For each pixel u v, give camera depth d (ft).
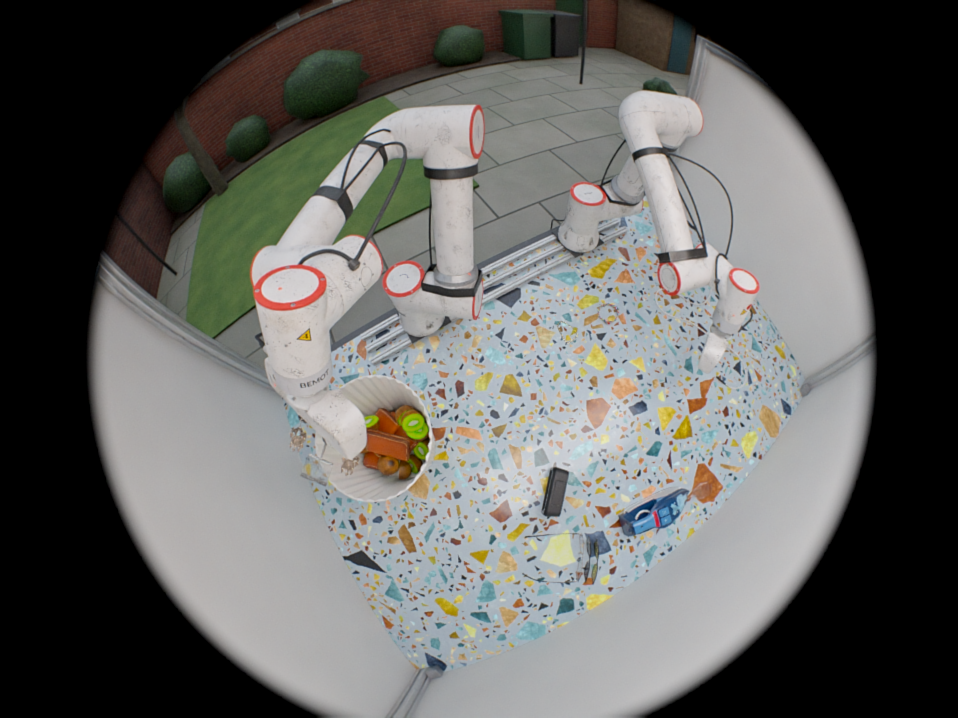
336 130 10.201
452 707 1.302
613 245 3.570
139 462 0.914
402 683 1.682
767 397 2.701
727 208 2.907
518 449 2.828
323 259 1.099
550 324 3.251
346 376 3.230
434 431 2.951
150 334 1.401
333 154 9.346
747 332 3.011
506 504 2.655
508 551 2.495
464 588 2.388
